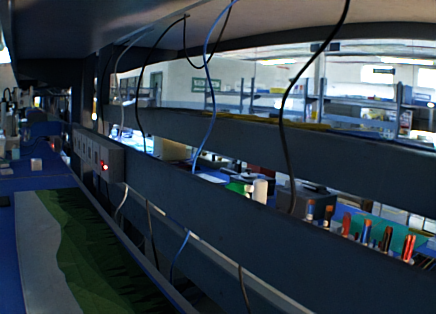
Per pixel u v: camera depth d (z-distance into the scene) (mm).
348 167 409
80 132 1134
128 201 1091
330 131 476
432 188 312
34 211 1021
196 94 10504
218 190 487
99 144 880
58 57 1262
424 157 320
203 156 2258
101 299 601
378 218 1305
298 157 480
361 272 291
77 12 565
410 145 370
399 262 266
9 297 529
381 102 4499
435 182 309
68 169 1675
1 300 508
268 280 404
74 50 1092
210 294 689
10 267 644
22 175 1472
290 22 851
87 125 1409
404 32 637
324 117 5425
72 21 638
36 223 924
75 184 1403
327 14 720
